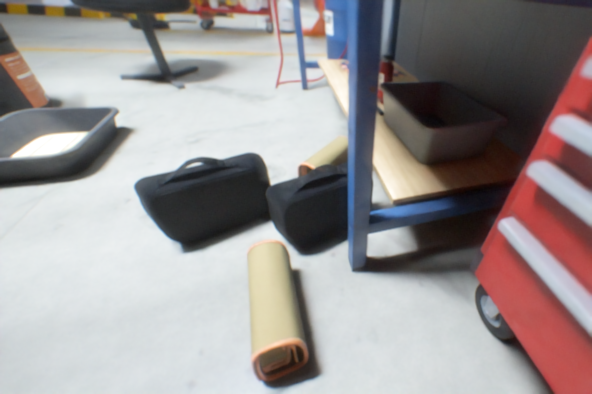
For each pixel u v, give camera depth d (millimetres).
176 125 1232
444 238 829
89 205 801
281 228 672
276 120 1369
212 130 1227
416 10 1565
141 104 1370
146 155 1027
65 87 1447
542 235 362
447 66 1349
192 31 2880
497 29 1007
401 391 507
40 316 551
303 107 1534
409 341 580
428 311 637
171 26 2988
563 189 299
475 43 1131
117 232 733
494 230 483
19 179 846
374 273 706
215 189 674
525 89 926
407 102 1044
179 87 1562
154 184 605
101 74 1647
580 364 335
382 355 553
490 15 1030
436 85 1053
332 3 1977
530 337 409
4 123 948
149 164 984
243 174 700
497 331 574
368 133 448
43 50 1906
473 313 644
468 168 808
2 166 800
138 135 1134
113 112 1066
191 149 1088
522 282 409
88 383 473
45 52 1877
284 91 1709
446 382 526
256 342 438
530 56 889
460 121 976
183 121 1269
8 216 741
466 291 689
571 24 751
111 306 579
